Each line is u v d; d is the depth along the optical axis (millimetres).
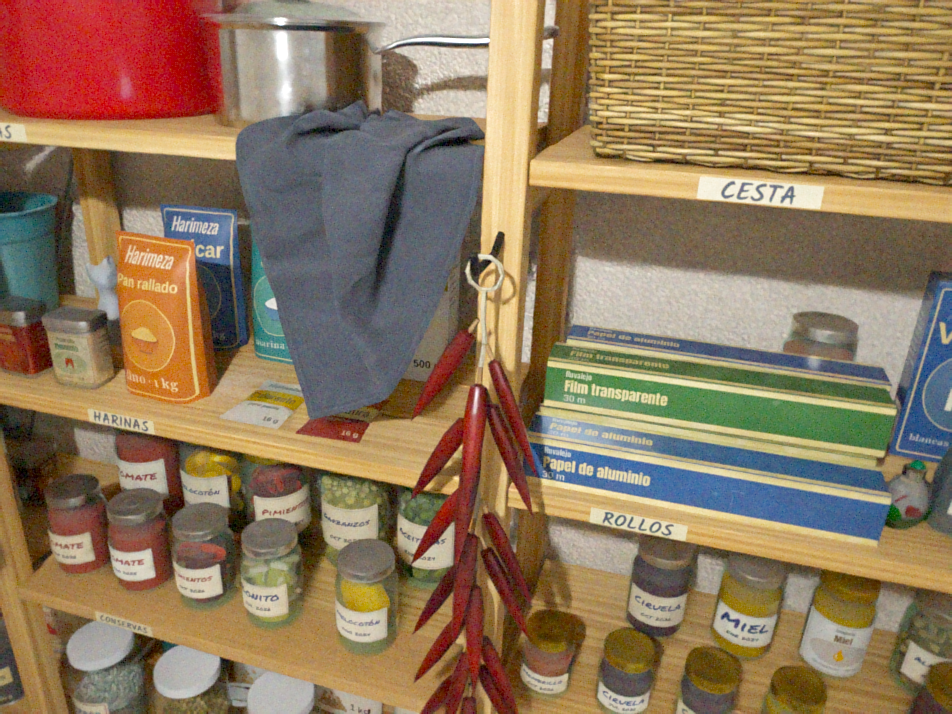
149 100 735
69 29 688
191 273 786
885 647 924
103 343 850
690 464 649
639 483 670
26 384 857
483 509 654
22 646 1017
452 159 590
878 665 896
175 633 911
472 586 685
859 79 510
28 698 1062
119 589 977
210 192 1030
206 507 949
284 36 652
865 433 659
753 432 687
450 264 630
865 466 651
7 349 863
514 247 602
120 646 1080
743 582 863
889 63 499
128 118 736
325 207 603
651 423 713
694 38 529
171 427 787
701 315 894
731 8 510
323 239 658
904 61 496
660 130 560
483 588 740
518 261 605
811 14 497
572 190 831
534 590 1006
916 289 814
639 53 544
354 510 978
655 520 657
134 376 830
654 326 916
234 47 664
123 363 919
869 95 512
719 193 543
